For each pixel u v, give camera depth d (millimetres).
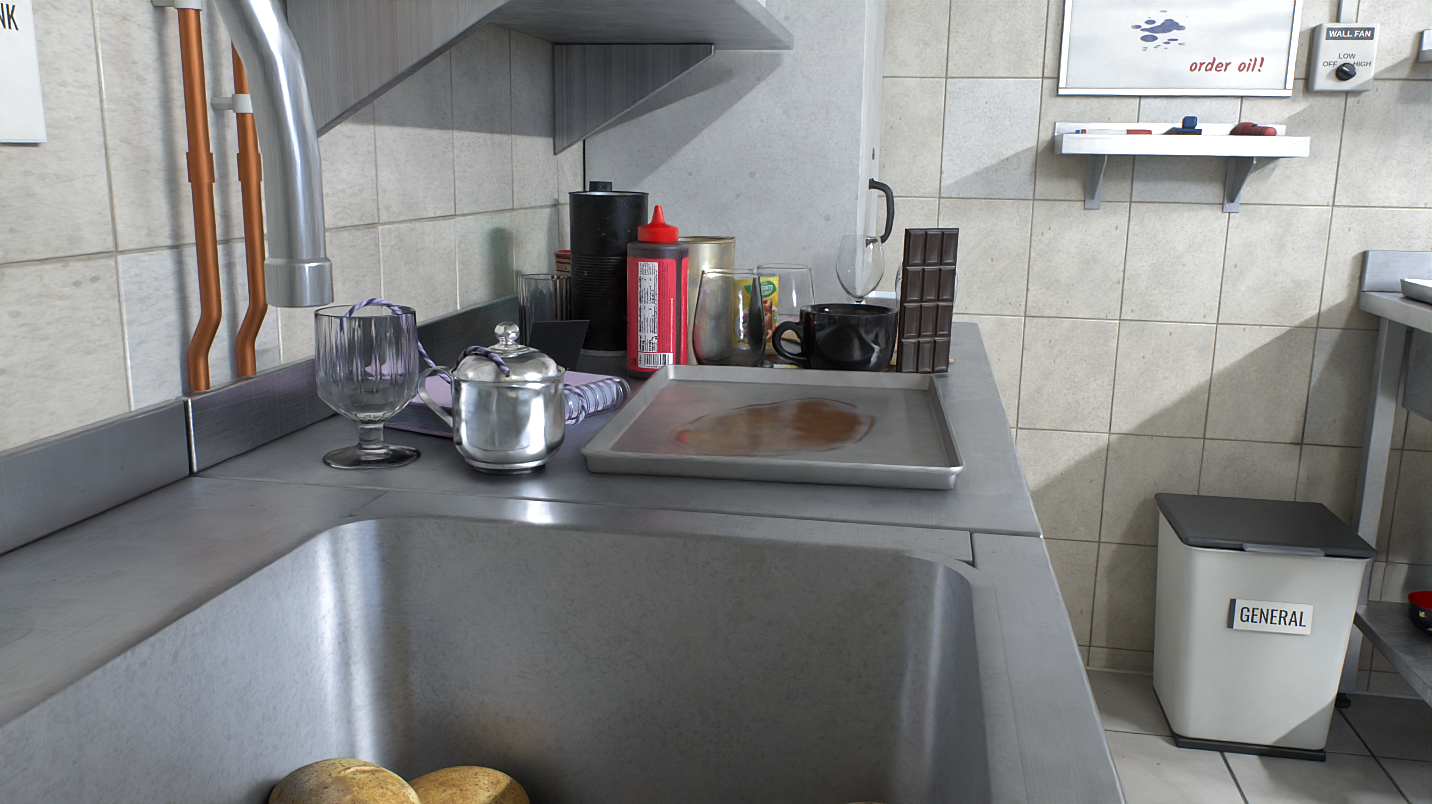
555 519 785
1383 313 2264
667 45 1668
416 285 1290
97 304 791
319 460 926
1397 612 2402
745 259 1867
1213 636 2245
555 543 762
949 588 701
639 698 771
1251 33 2326
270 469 898
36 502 722
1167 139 2247
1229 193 2401
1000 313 2540
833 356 1266
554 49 1699
